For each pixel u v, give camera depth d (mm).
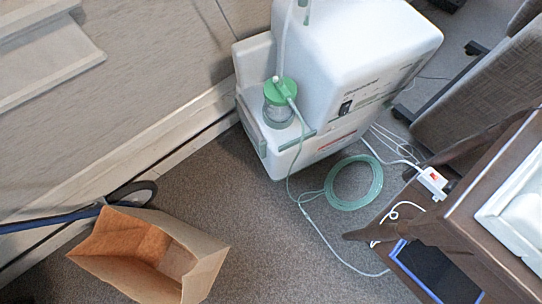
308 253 807
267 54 564
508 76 541
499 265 260
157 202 888
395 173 919
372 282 767
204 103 823
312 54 428
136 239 779
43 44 402
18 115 473
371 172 923
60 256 816
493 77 565
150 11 493
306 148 619
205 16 589
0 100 420
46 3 338
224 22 642
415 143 971
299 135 581
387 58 410
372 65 404
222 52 722
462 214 282
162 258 808
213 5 581
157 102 697
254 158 956
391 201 709
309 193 893
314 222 849
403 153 953
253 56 548
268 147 590
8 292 773
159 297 565
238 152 968
